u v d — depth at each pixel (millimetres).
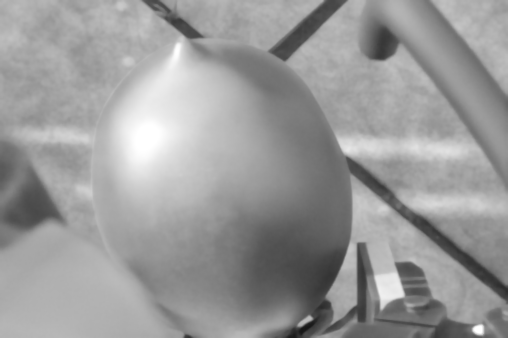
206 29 1672
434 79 126
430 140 1631
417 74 1670
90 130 1599
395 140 1627
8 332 53
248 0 1696
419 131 1635
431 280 1552
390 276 281
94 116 1607
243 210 266
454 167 1618
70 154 1583
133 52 1649
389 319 257
